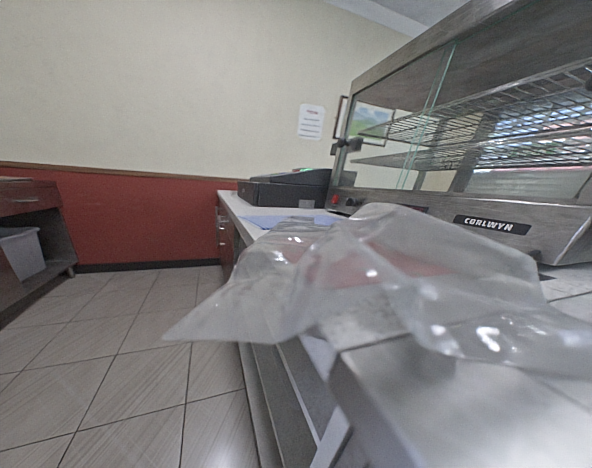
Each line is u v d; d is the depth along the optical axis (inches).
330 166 69.84
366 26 55.03
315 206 29.36
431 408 3.12
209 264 72.18
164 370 32.65
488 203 11.17
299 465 13.27
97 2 39.90
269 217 18.85
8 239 41.32
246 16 47.12
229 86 51.89
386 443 2.99
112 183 53.51
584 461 2.61
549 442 2.79
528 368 4.00
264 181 28.70
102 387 29.43
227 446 23.89
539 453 2.66
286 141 61.92
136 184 55.21
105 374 31.36
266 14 47.99
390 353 4.13
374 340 4.49
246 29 48.10
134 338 38.55
